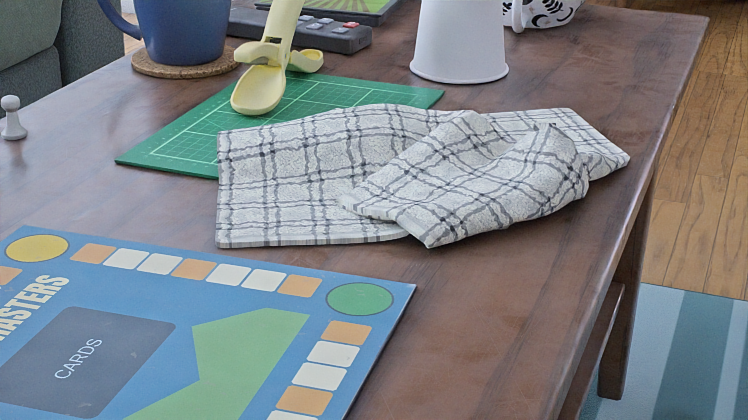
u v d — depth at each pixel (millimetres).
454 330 619
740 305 1582
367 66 1044
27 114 918
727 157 2096
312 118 823
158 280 660
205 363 580
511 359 593
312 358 586
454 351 600
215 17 1003
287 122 825
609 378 1358
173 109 933
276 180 783
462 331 618
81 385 561
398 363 589
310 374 572
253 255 697
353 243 714
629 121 920
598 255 703
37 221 737
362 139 791
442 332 617
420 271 681
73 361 581
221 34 1022
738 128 2235
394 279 671
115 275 665
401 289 654
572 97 972
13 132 867
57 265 675
